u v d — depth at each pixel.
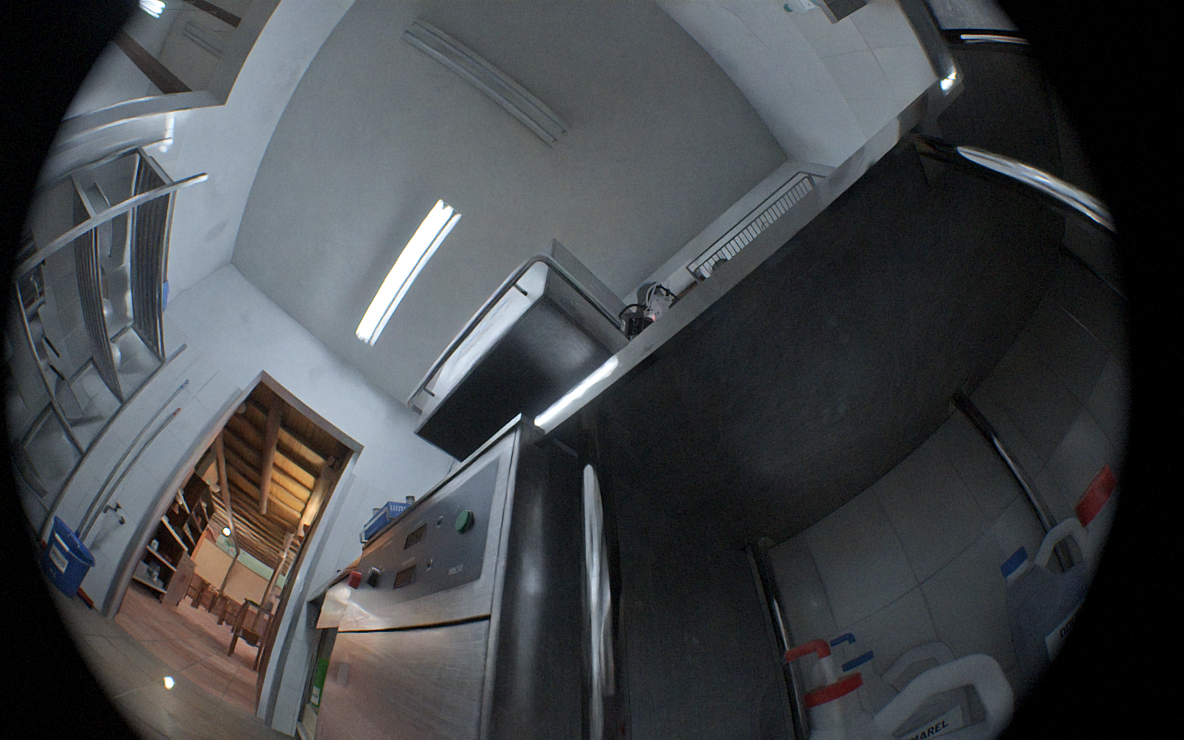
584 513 0.323
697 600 0.432
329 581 0.949
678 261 1.981
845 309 0.325
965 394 0.406
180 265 1.268
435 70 1.379
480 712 0.164
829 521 0.605
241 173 1.393
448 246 2.042
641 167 1.764
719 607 0.461
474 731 0.150
